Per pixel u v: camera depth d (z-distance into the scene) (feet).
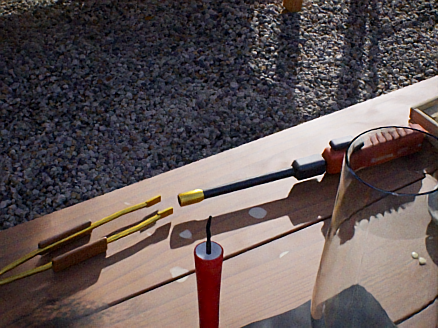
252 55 8.254
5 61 8.135
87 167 7.013
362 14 8.684
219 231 2.733
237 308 2.509
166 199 2.839
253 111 7.556
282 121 7.500
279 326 2.414
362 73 7.973
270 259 2.647
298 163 2.856
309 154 3.002
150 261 2.641
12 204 6.779
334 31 8.484
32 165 7.022
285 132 3.089
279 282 2.580
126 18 8.616
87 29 8.489
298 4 8.644
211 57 8.127
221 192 2.796
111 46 8.269
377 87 7.808
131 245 2.690
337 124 3.121
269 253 2.665
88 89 7.793
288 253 2.665
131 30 8.475
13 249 2.678
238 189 2.814
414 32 8.435
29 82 7.942
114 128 7.393
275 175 2.843
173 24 8.570
